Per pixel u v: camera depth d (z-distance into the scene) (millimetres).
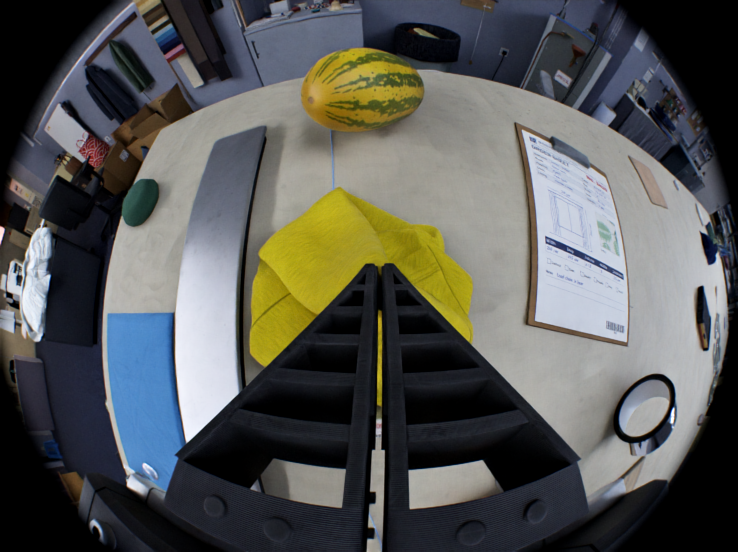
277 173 256
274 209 243
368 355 52
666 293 187
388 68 156
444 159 253
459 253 222
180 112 1040
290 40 825
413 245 201
